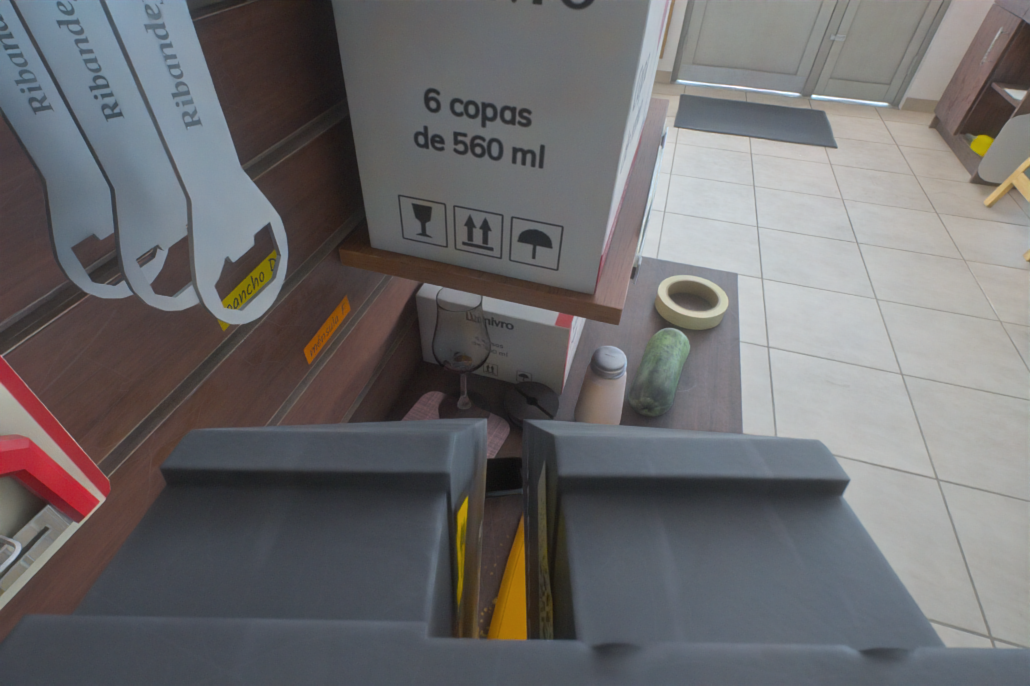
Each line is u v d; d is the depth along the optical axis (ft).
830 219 7.839
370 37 1.147
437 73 1.154
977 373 5.555
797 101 11.534
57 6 0.478
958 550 4.130
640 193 1.837
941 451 4.816
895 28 10.625
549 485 0.180
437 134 1.246
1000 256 7.197
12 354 0.773
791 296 6.459
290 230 1.327
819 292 6.529
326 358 1.642
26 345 0.789
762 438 0.165
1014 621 3.752
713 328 2.605
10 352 0.770
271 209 0.659
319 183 1.401
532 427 0.297
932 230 7.665
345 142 1.477
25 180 0.742
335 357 1.677
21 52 0.541
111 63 0.535
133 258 0.602
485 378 2.331
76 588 0.957
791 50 11.356
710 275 2.930
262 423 1.385
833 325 6.077
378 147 1.317
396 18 1.105
